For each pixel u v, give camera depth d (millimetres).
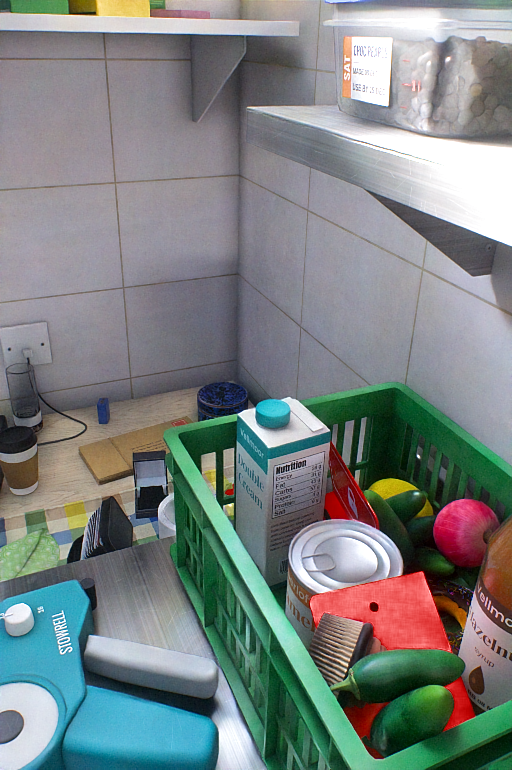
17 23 779
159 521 963
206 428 685
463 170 336
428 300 783
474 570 696
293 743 490
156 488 1046
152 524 1021
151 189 1202
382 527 636
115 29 823
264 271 1222
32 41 1024
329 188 951
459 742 386
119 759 504
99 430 1256
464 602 648
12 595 696
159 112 1147
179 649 641
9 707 532
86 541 917
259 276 1248
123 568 735
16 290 1186
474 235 645
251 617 502
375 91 466
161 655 587
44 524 1016
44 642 586
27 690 546
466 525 619
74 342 1276
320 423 637
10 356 1228
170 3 1078
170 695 597
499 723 397
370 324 912
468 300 717
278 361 1233
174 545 752
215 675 576
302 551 588
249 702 578
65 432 1247
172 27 848
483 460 652
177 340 1365
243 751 552
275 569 682
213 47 1026
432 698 373
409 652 430
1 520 1022
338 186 927
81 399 1338
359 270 914
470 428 751
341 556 584
